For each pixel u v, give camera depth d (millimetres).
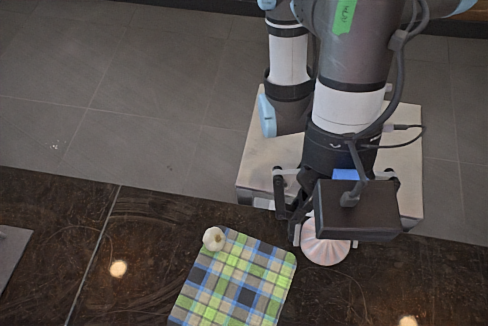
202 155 1746
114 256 783
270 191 822
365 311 718
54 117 1876
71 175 1712
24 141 1810
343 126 339
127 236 804
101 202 844
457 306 719
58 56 2081
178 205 835
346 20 294
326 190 317
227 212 824
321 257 438
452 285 738
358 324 707
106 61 2055
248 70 1997
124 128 1832
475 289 734
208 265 766
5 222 827
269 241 789
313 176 394
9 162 1754
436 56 2008
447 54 2012
